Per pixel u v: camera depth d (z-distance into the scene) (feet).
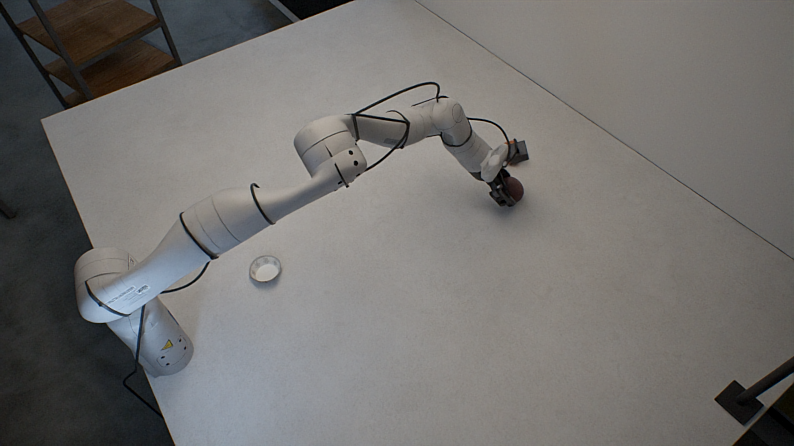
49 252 7.047
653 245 3.943
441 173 4.476
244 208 2.611
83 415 5.654
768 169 3.667
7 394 5.827
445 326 3.575
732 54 3.501
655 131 4.303
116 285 2.584
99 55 7.345
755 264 3.811
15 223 7.385
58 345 6.183
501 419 3.176
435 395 3.280
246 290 3.803
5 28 10.649
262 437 3.152
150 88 5.346
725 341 3.447
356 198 4.327
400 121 2.993
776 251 3.876
